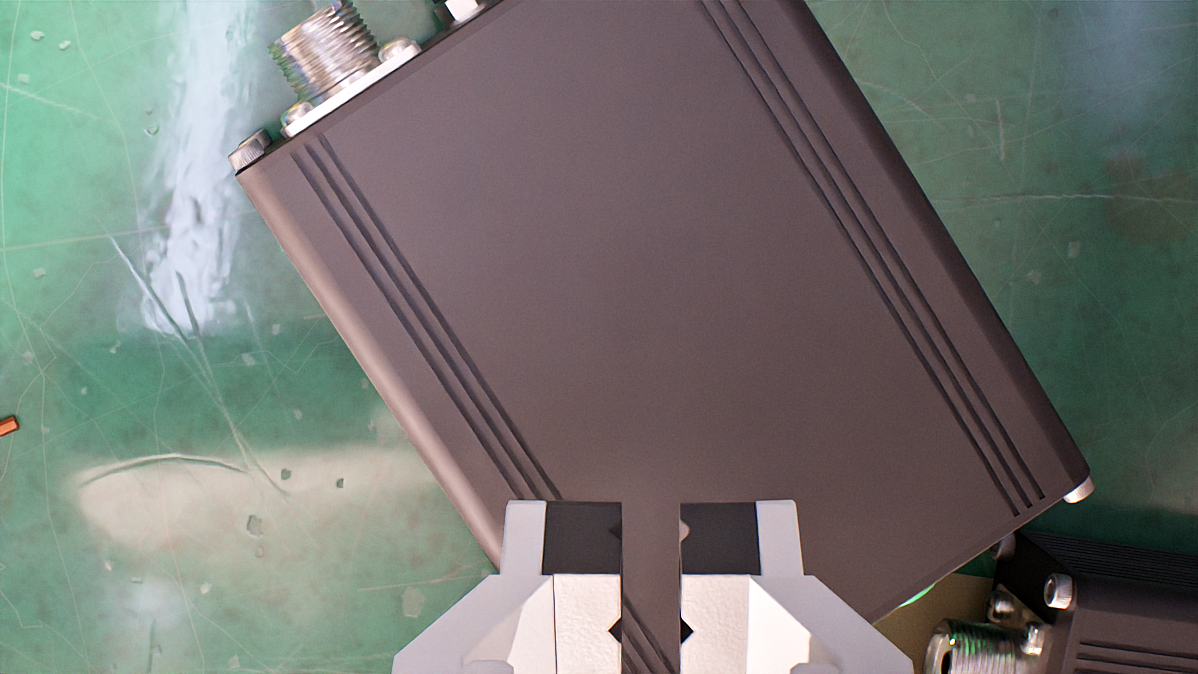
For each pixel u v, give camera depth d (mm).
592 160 294
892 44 329
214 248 335
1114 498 333
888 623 335
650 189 294
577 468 297
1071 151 329
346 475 337
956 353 294
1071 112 328
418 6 331
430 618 338
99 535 339
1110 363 331
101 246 336
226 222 335
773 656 225
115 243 336
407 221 295
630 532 297
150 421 338
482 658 221
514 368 296
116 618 340
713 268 294
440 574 338
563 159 294
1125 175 329
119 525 339
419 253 296
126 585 340
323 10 306
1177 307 330
